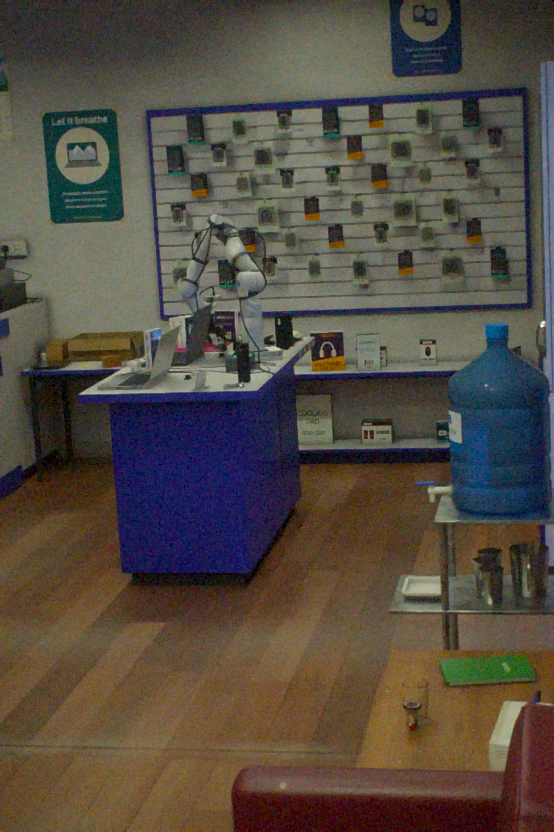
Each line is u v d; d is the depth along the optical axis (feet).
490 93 24.518
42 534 21.964
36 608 18.458
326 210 25.432
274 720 14.508
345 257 25.492
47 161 26.177
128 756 13.851
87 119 25.900
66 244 26.417
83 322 26.645
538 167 24.685
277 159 25.373
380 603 17.901
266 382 18.579
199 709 14.894
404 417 25.899
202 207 25.772
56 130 26.038
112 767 13.626
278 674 15.739
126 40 25.510
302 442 25.915
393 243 25.297
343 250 25.475
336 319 25.802
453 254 24.845
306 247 25.580
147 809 12.728
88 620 17.875
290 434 21.822
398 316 25.596
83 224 26.288
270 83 25.211
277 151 25.346
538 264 24.995
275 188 25.477
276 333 21.054
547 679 11.242
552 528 18.157
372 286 25.506
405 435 25.958
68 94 25.878
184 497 18.730
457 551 19.905
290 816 8.732
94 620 17.865
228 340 22.329
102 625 17.659
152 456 18.700
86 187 26.142
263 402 19.862
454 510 12.891
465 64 24.572
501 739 9.630
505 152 24.666
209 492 18.657
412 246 25.249
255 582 19.022
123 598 18.661
